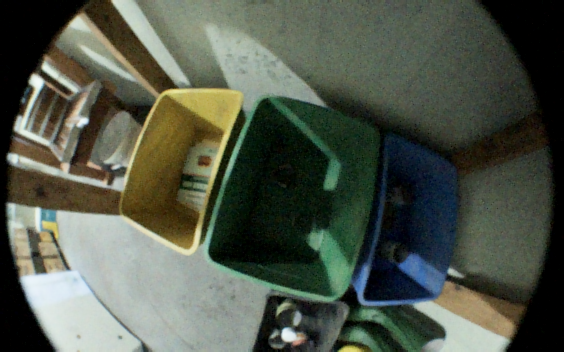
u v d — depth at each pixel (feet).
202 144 2.160
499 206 0.641
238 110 1.287
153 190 1.680
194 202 2.027
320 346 1.537
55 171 2.437
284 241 1.957
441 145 1.471
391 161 1.616
